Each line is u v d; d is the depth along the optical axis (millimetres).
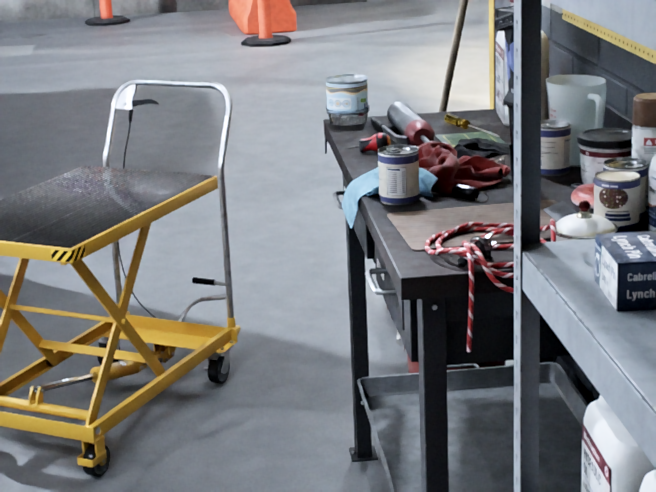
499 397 3228
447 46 9664
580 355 1586
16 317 3605
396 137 2894
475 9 11522
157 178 3717
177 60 9578
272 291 4669
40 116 7831
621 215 2200
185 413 3713
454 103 7679
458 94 7930
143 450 3500
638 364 1446
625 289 1596
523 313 1913
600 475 1798
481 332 2214
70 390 3904
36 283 4865
